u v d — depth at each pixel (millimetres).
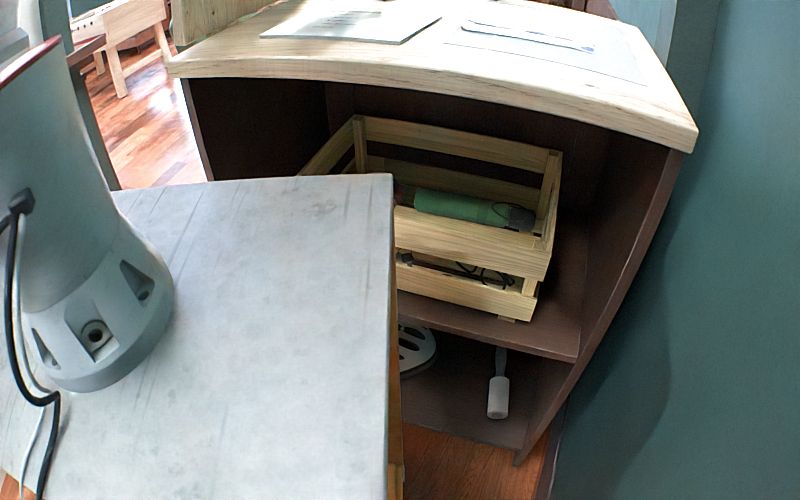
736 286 336
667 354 489
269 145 800
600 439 666
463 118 890
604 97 371
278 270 316
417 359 1094
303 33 500
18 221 156
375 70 430
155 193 393
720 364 331
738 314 319
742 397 267
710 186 445
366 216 357
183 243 338
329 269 316
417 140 896
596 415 748
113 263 233
